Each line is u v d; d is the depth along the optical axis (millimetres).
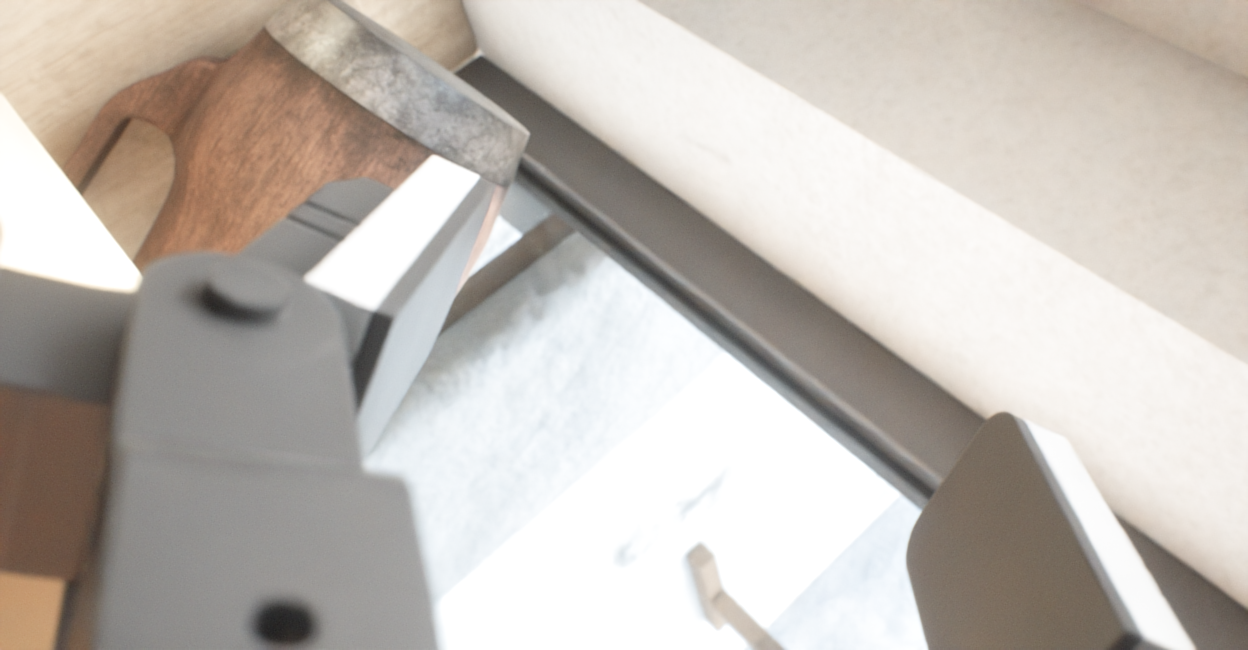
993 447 107
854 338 773
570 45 860
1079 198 568
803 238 760
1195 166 568
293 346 60
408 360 91
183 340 56
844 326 781
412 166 381
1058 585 86
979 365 683
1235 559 601
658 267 858
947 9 673
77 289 64
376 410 83
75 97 403
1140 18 631
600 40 811
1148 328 532
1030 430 104
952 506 110
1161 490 614
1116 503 662
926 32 663
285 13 389
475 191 96
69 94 401
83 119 411
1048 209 566
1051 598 86
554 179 920
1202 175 564
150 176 444
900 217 644
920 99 629
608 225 887
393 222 83
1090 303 555
